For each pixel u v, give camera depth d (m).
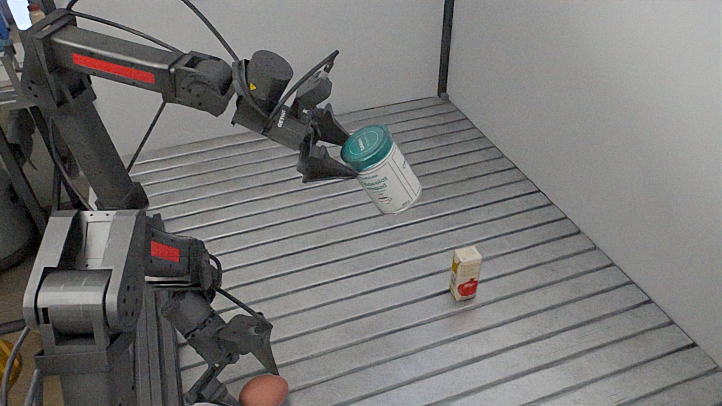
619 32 0.933
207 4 1.262
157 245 0.622
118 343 0.515
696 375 0.882
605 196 1.059
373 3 1.397
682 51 0.824
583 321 0.968
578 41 1.034
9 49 1.565
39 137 2.367
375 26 1.437
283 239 1.160
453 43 1.507
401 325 0.967
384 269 1.076
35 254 2.308
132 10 1.216
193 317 0.763
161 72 0.772
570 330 0.967
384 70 1.525
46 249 0.509
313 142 0.836
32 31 0.762
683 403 0.840
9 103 1.596
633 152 0.964
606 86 0.990
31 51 0.768
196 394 0.756
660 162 0.912
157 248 0.622
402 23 1.458
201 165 1.371
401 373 0.891
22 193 1.808
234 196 1.269
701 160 0.835
